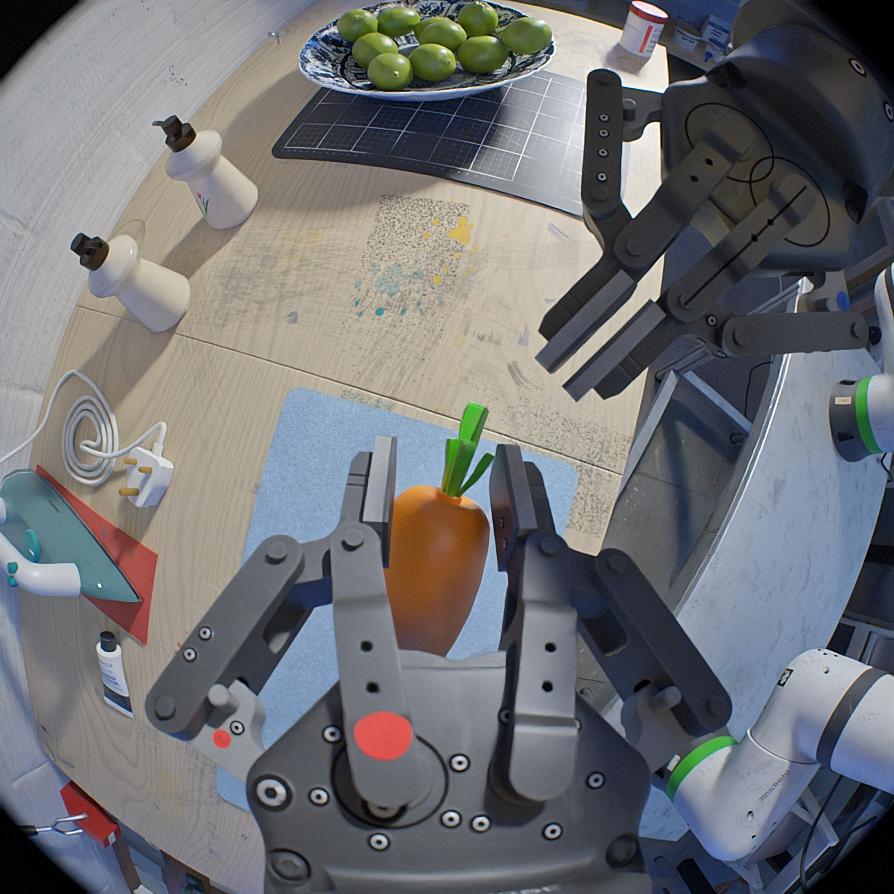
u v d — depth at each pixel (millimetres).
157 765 337
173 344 392
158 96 351
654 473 1236
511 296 387
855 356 512
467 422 145
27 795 229
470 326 385
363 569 93
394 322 387
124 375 390
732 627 474
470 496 365
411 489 140
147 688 351
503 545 116
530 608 84
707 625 476
